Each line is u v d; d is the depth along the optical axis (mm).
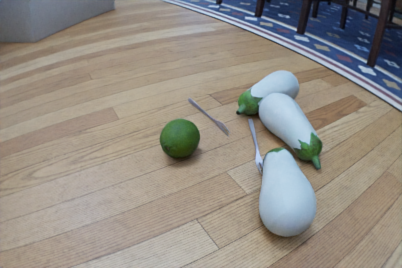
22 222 335
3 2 979
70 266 292
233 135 527
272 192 328
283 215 306
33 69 790
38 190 390
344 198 398
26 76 747
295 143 458
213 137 520
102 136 512
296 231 311
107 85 682
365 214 368
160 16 1307
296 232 312
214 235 350
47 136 505
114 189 407
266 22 1261
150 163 458
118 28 1133
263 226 361
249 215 377
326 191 412
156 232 350
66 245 317
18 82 714
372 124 577
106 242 330
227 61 822
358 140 524
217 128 543
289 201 309
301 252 324
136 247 329
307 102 642
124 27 1143
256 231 355
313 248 328
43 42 1037
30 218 343
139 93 648
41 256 296
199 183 426
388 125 577
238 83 704
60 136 507
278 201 315
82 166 443
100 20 1287
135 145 494
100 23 1232
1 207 349
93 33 1087
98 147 485
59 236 327
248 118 575
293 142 462
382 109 640
